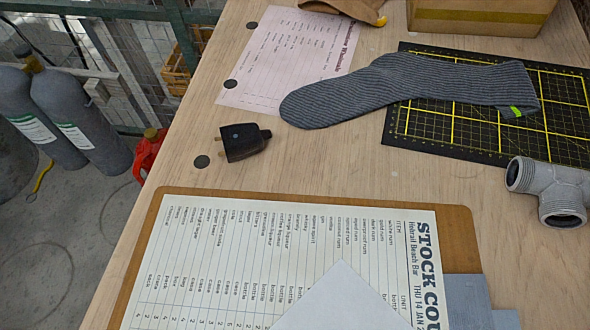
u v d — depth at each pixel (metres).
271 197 0.363
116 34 1.104
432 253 0.323
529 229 0.338
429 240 0.330
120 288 0.321
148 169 1.227
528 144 0.386
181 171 0.388
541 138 0.389
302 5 0.538
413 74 0.444
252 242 0.337
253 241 0.337
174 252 0.335
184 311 0.305
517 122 0.403
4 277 1.219
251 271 0.322
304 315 0.299
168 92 1.406
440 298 0.301
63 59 1.813
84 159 1.434
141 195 0.374
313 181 0.375
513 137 0.392
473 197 0.358
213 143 0.408
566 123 0.399
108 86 1.174
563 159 0.374
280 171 0.384
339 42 0.495
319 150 0.397
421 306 0.299
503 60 0.458
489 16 0.466
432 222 0.339
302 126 0.410
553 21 0.504
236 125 0.392
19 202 1.380
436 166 0.380
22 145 1.404
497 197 0.357
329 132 0.410
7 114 1.147
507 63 0.434
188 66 1.082
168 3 0.904
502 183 0.366
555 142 0.386
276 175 0.381
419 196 0.361
